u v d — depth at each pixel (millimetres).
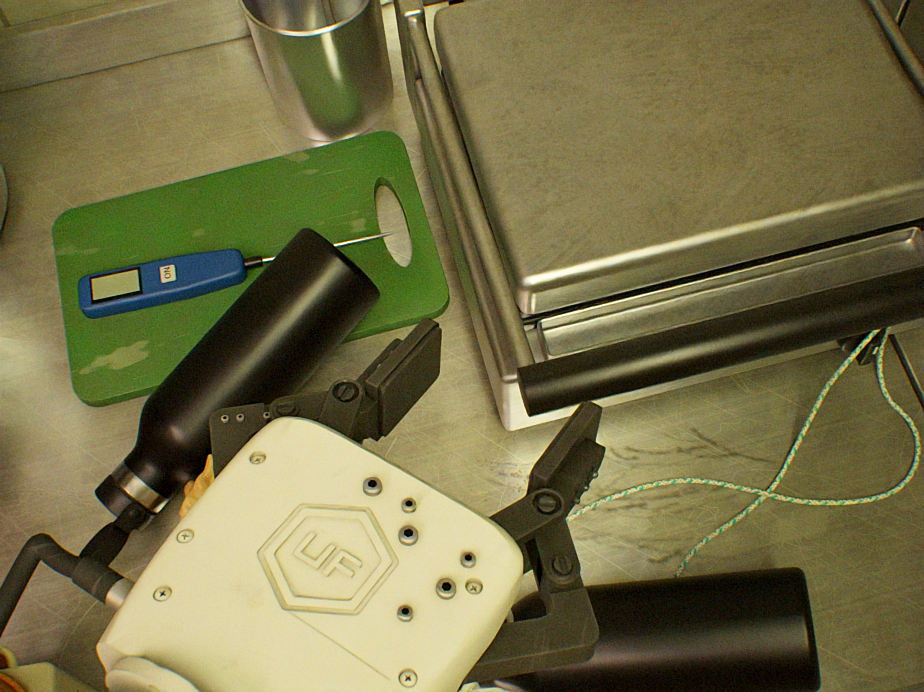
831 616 772
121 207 932
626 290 729
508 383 751
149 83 1001
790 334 649
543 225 711
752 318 651
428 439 843
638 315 758
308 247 802
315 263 796
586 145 735
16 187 961
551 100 752
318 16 972
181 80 1000
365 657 343
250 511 373
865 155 720
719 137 732
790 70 752
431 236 904
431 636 349
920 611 771
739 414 838
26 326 903
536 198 720
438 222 923
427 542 368
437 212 927
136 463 797
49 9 976
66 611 803
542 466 403
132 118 985
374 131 965
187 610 351
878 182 711
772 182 715
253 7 909
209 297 891
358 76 906
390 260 897
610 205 715
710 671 683
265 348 790
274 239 911
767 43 762
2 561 822
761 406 840
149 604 353
